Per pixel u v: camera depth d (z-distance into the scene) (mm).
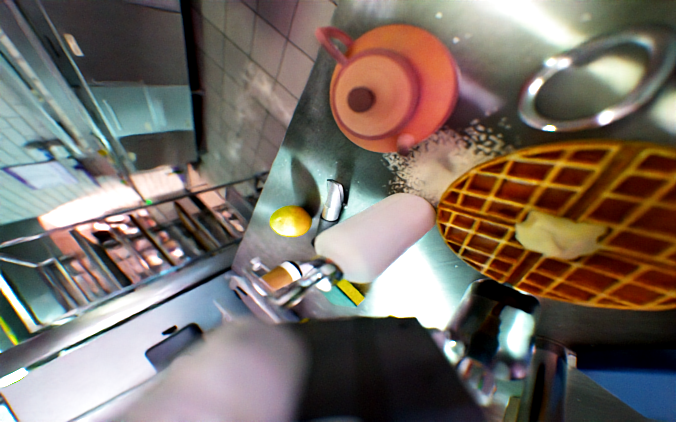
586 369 207
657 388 176
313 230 445
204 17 1602
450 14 152
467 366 176
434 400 76
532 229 166
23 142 2306
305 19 1139
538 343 249
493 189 179
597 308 195
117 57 1498
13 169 2480
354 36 198
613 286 164
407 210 218
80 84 1539
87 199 3488
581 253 161
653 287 150
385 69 155
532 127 157
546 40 133
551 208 164
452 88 153
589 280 177
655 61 109
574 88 136
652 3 107
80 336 1048
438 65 149
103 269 1281
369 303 467
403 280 349
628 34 109
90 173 3085
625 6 111
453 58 164
